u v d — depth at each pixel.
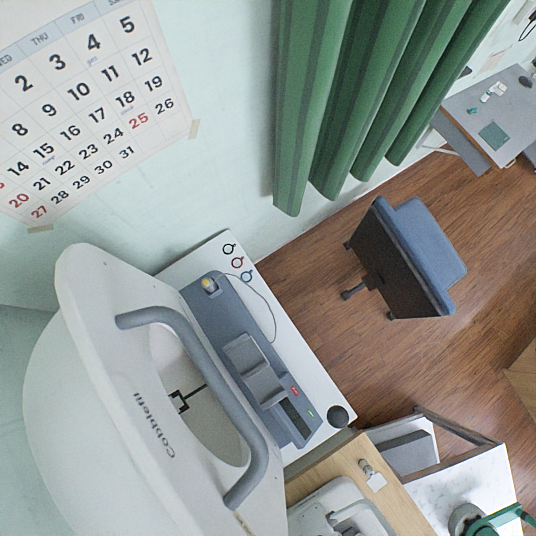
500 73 1.161
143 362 0.329
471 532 0.641
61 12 0.219
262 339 0.773
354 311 1.618
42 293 0.603
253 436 0.295
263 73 0.469
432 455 1.165
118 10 0.251
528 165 1.946
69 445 0.234
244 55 0.410
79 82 0.293
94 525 0.221
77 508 0.225
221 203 0.809
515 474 1.319
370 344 1.565
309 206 1.312
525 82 1.134
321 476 0.728
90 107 0.331
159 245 0.792
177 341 0.665
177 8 0.287
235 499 0.267
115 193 0.508
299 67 0.363
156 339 0.634
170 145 0.496
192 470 0.261
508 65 1.166
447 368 1.519
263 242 1.371
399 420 1.324
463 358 1.533
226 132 0.559
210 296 0.763
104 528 0.218
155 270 0.913
